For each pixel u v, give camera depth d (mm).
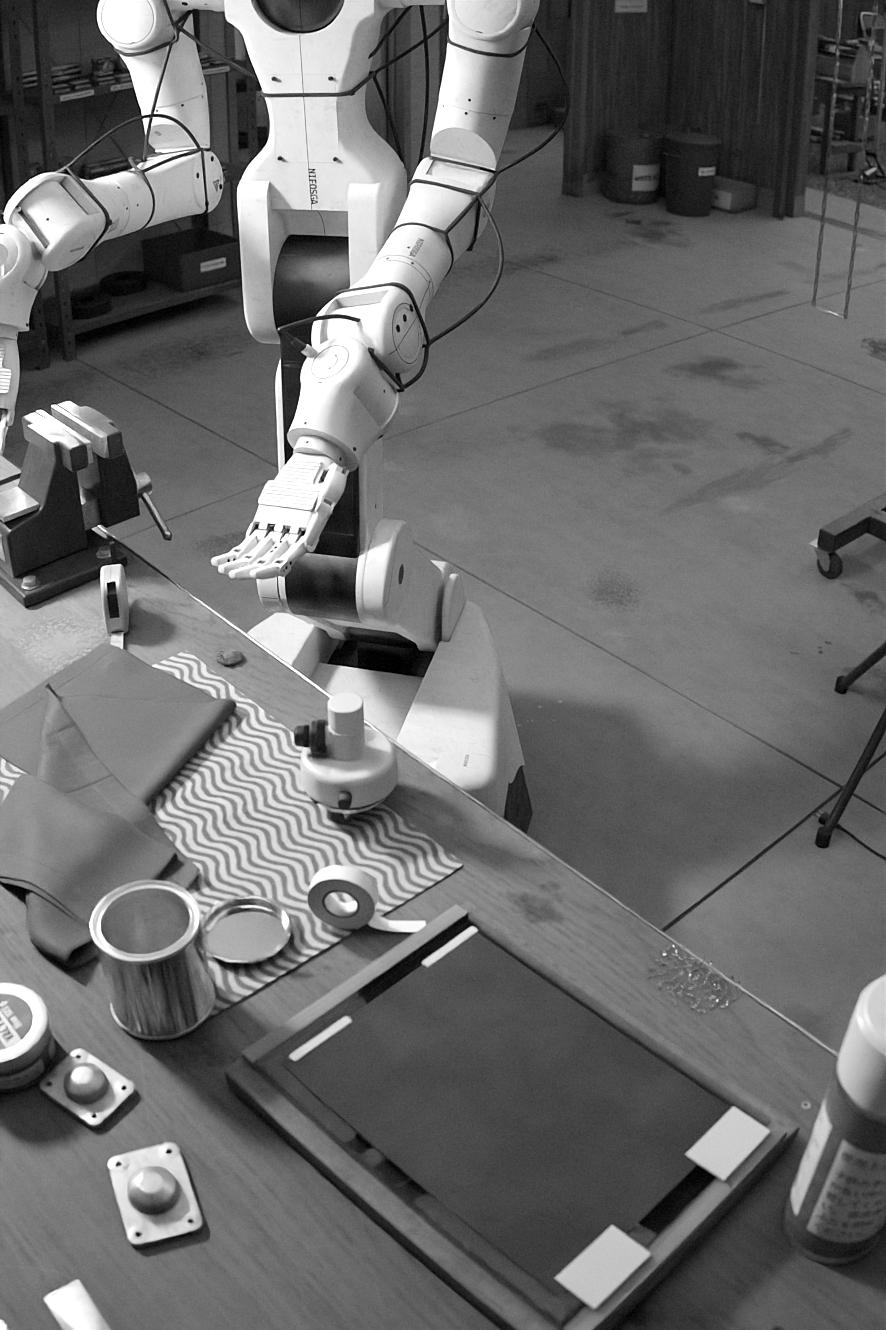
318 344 1319
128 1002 825
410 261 1372
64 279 4207
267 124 6043
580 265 5309
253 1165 765
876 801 2430
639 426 3873
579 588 3071
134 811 1020
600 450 3720
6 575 1330
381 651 2265
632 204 6287
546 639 2887
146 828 1012
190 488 3504
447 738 1955
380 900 961
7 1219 717
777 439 3828
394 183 1545
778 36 5795
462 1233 707
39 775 1056
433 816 1044
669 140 5936
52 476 1303
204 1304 680
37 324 4215
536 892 973
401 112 5396
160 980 812
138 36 1422
